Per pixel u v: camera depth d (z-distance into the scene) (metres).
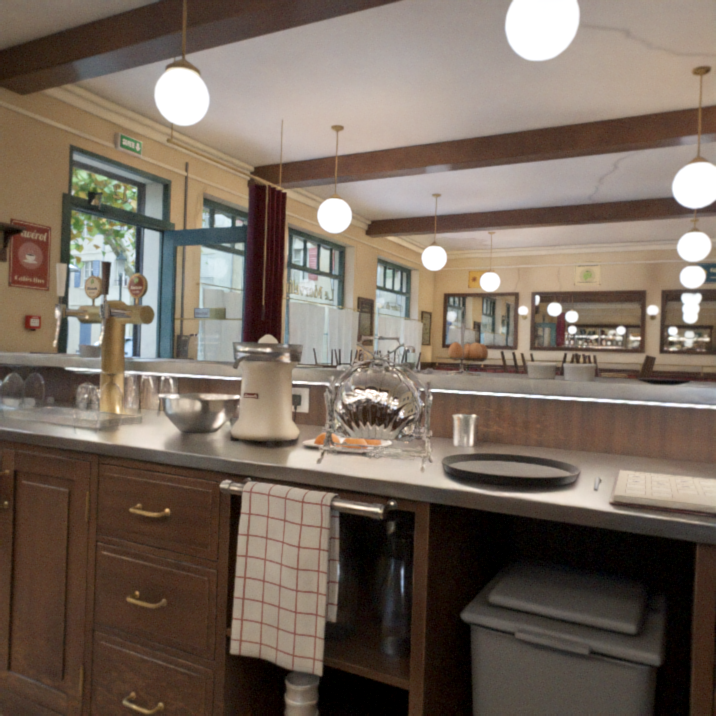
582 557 1.794
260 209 4.805
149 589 1.613
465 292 10.861
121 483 1.664
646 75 4.062
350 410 1.423
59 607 1.779
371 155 5.738
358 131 5.251
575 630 1.233
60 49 3.736
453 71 4.095
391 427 1.405
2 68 3.989
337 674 2.003
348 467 1.410
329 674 1.957
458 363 10.876
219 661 1.509
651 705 1.183
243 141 5.599
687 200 3.925
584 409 1.796
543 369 1.843
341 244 8.369
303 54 3.931
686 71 3.990
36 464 1.829
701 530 1.028
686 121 4.561
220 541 1.513
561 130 4.965
